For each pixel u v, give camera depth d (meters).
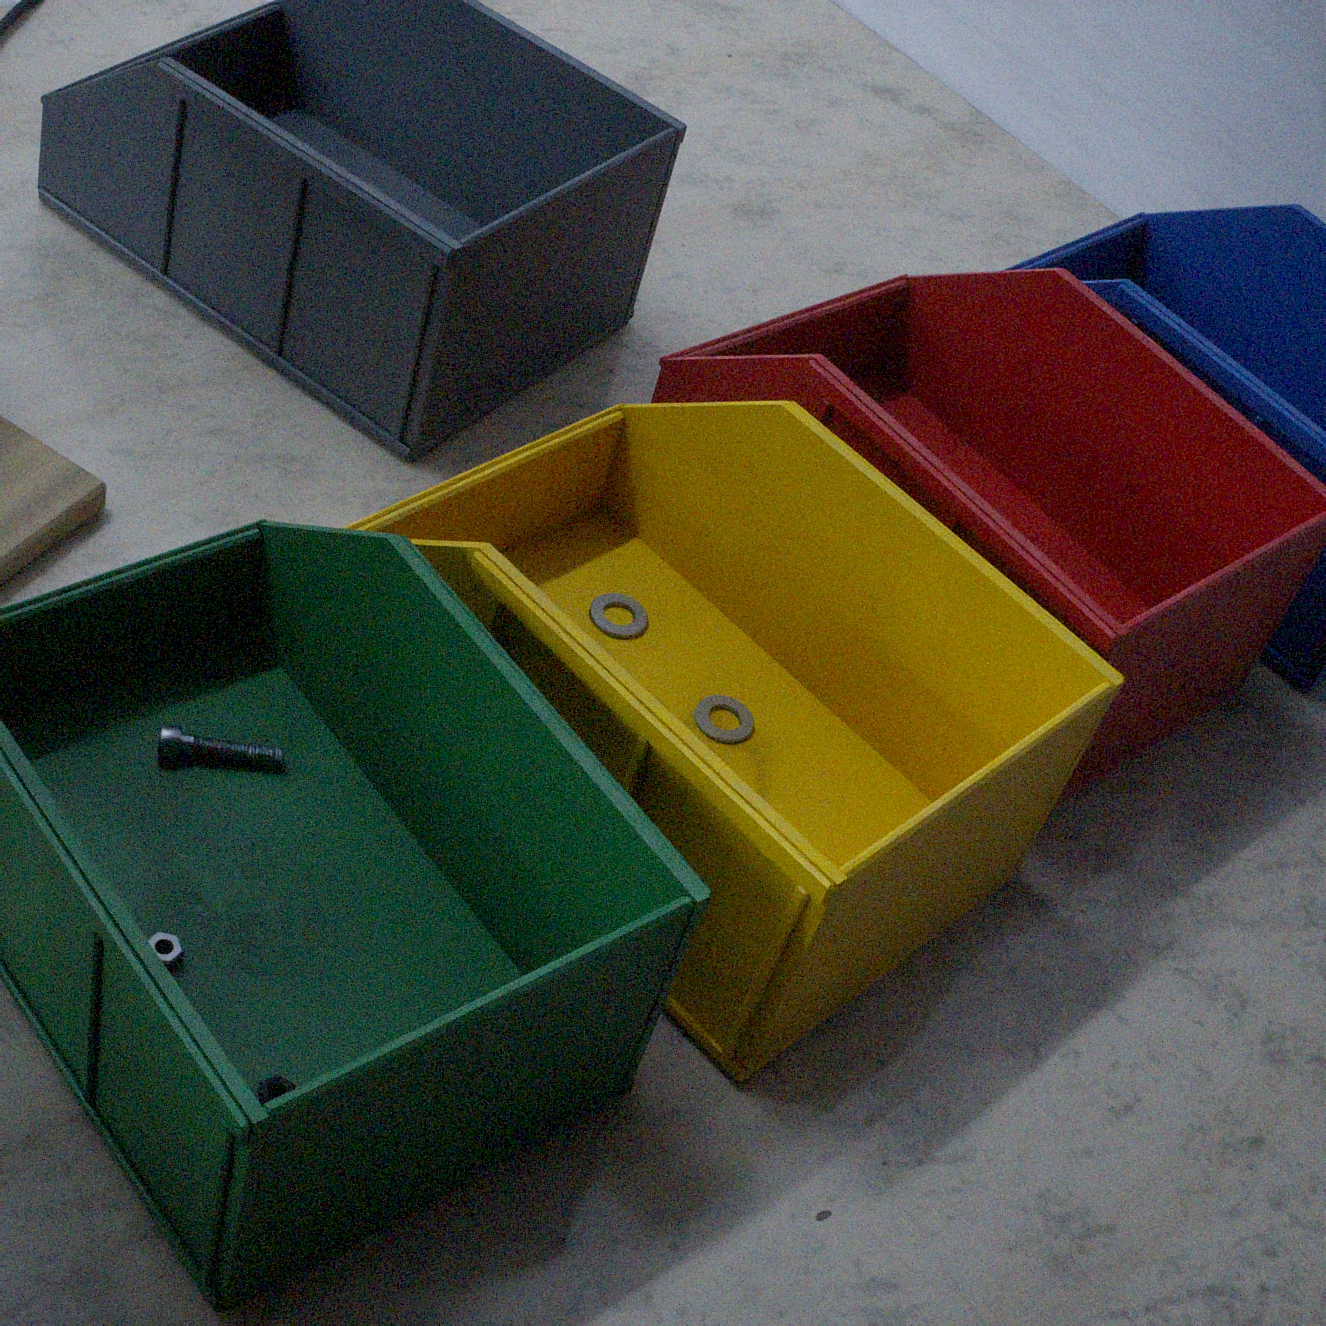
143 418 0.589
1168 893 0.555
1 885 0.434
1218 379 0.602
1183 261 0.717
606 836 0.437
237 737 0.513
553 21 0.794
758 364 0.570
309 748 0.516
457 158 0.674
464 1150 0.433
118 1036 0.405
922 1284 0.456
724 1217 0.457
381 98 0.681
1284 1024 0.532
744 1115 0.477
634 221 0.628
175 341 0.615
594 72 0.628
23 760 0.403
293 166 0.567
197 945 0.469
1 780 0.405
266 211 0.586
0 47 0.702
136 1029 0.395
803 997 0.471
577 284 0.622
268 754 0.506
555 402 0.635
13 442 0.556
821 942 0.451
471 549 0.476
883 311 0.657
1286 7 0.706
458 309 0.570
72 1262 0.413
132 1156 0.425
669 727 0.450
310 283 0.589
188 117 0.586
